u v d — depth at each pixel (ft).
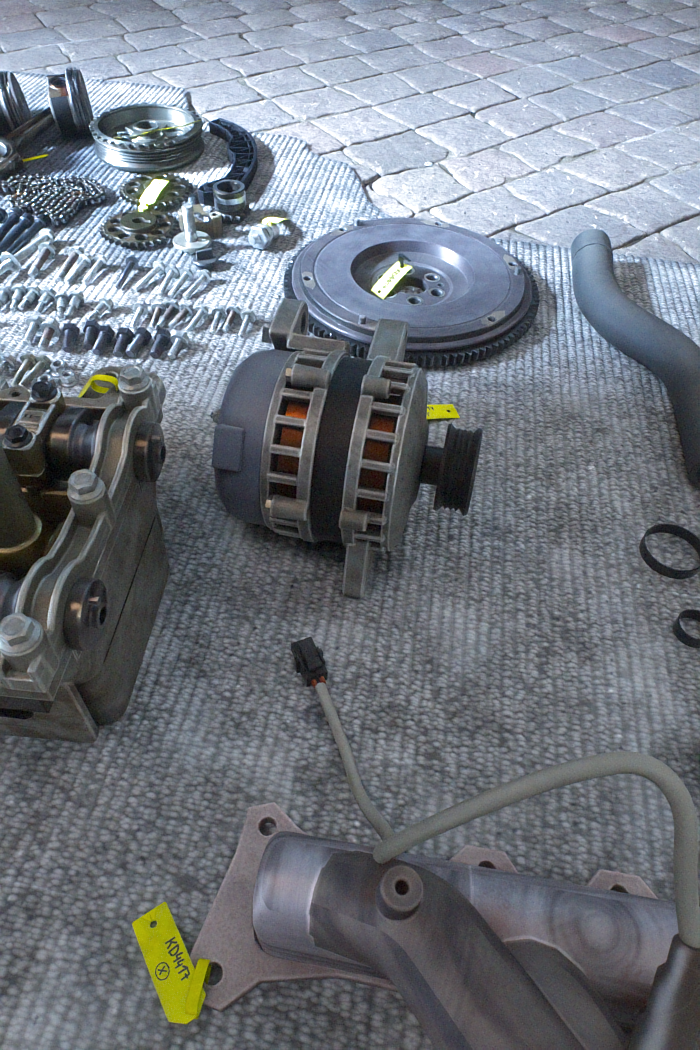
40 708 1.141
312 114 3.385
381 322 1.539
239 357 2.100
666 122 3.462
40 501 1.312
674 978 0.696
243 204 2.584
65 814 1.231
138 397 1.299
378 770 1.299
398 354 1.482
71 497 1.111
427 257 2.417
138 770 1.287
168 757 1.306
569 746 1.345
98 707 1.283
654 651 1.485
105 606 1.082
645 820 1.259
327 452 1.332
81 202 2.668
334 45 4.069
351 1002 1.068
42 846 1.198
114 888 1.158
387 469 1.311
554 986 0.844
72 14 4.295
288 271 2.321
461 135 3.275
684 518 1.730
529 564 1.623
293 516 1.368
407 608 1.535
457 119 3.403
